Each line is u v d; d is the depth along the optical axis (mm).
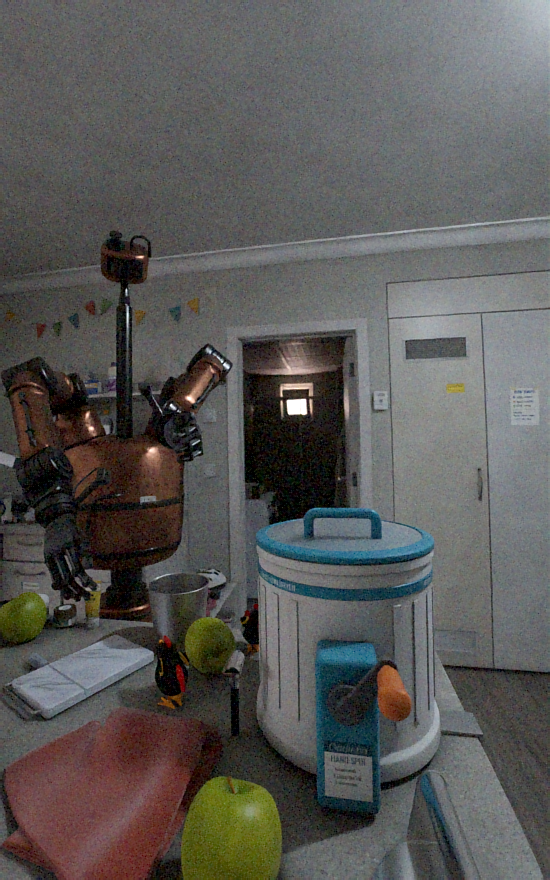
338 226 2251
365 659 428
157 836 370
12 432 2861
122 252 1221
